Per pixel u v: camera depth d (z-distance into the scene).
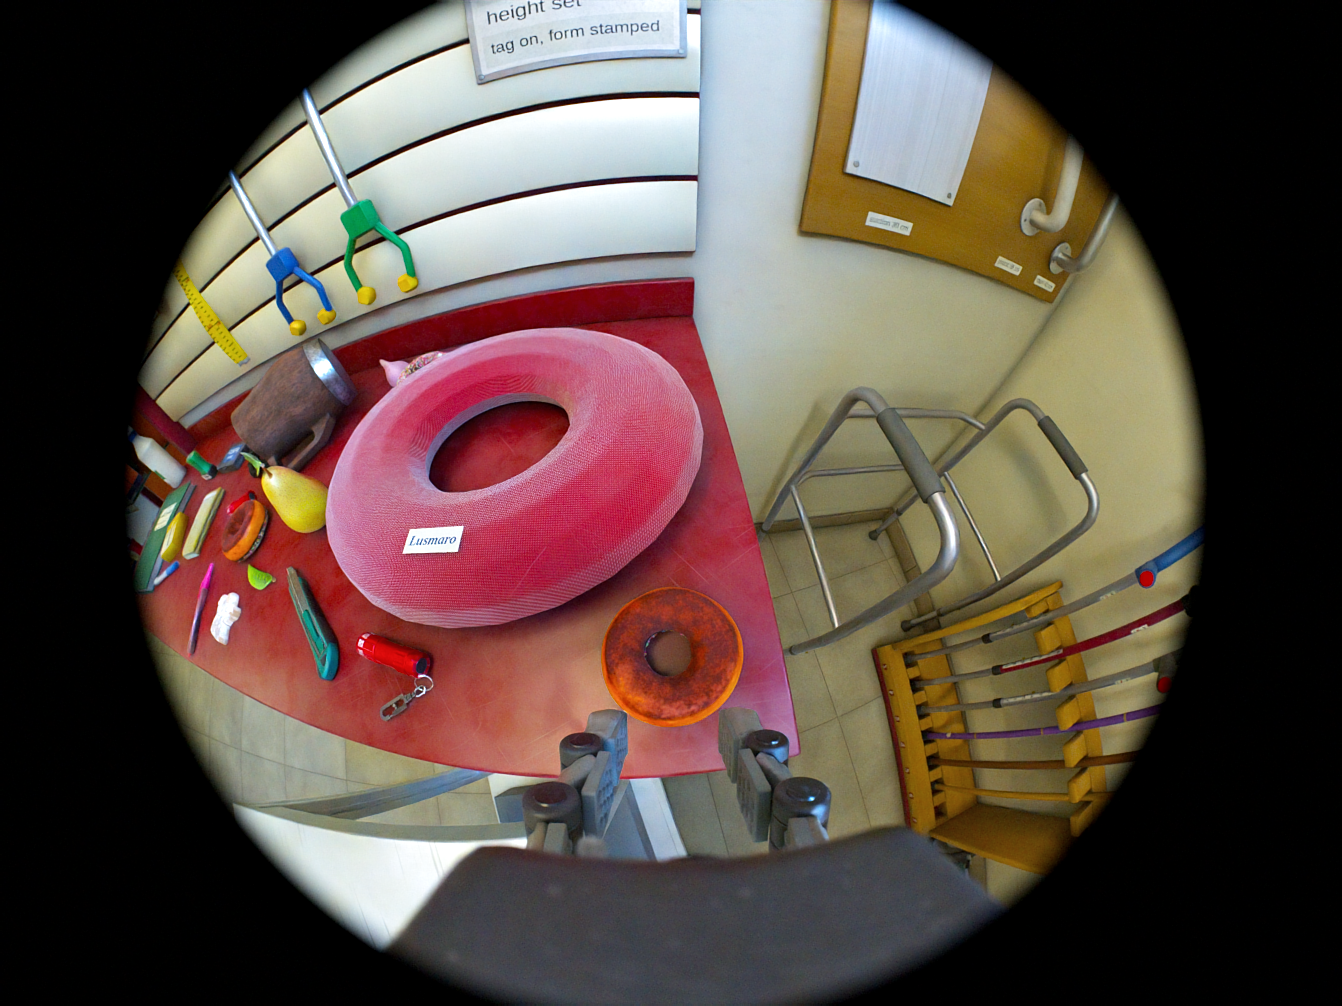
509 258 0.348
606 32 0.140
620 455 0.215
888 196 0.292
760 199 0.327
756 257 0.398
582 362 0.282
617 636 0.183
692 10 0.126
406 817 0.601
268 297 0.261
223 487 0.303
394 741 0.160
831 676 0.898
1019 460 0.583
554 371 0.291
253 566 0.228
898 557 1.109
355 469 0.215
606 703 0.188
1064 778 0.293
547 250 0.349
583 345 0.294
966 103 0.148
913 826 0.552
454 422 0.300
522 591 0.177
